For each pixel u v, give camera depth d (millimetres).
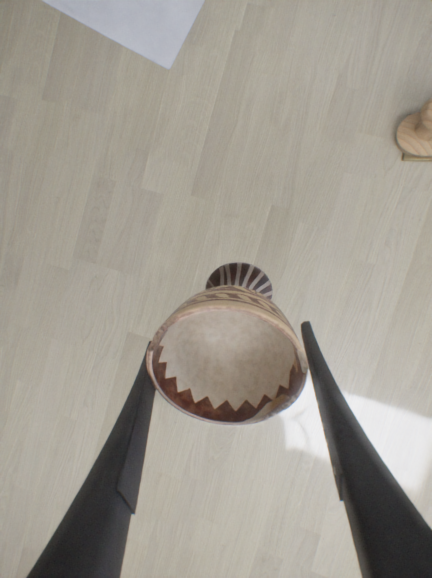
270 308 162
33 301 508
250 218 458
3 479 525
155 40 468
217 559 479
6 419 521
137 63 474
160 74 469
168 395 183
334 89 437
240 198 459
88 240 493
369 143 433
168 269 476
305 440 456
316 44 439
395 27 425
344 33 433
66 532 119
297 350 163
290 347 180
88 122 487
